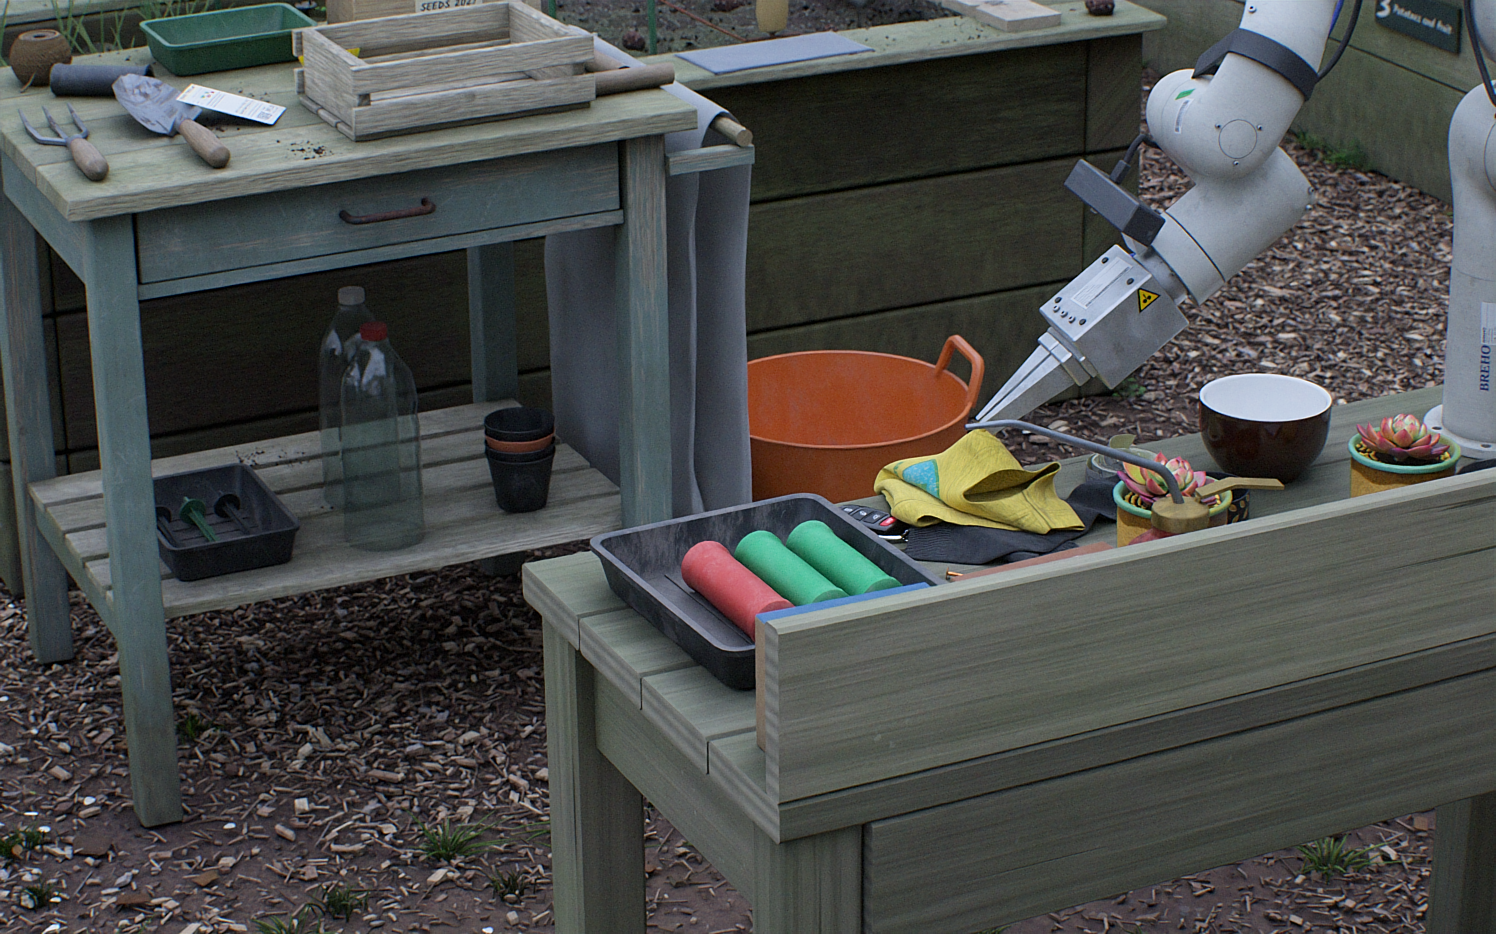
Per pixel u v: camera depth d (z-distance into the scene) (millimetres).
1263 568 2334
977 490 2665
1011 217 5055
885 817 2264
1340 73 6418
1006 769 2294
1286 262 5851
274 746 4142
